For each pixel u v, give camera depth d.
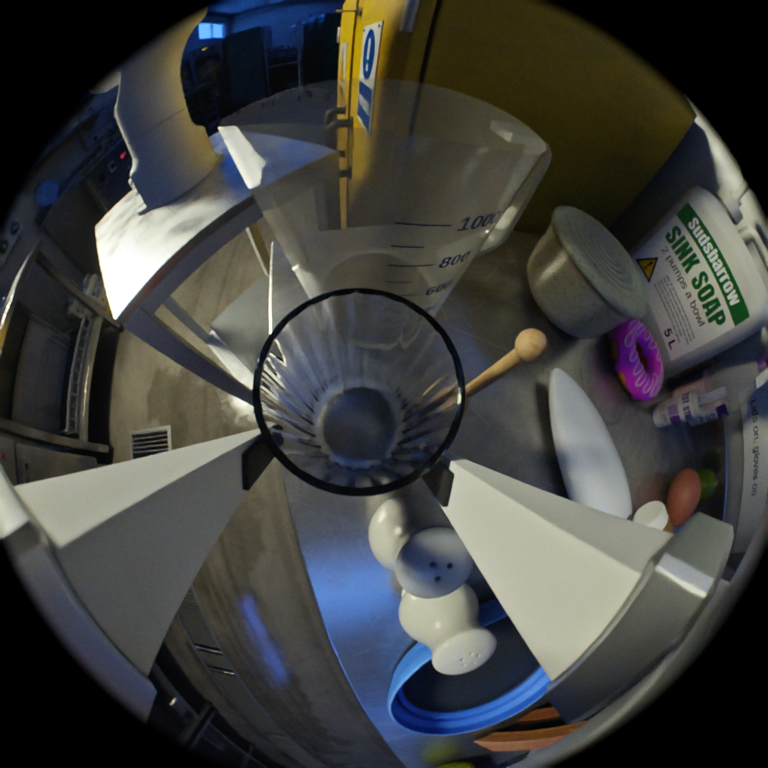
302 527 0.148
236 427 0.964
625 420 0.196
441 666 0.066
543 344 0.074
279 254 0.204
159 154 0.159
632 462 0.184
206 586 0.734
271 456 0.085
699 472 0.161
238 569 0.792
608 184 0.209
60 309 0.683
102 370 0.924
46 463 0.317
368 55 0.141
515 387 0.190
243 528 0.851
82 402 0.652
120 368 0.949
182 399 0.963
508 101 0.127
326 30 0.891
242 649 0.644
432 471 0.081
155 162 0.166
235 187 0.247
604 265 0.134
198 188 0.247
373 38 0.104
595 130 0.126
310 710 0.530
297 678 0.625
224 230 0.253
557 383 0.172
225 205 0.235
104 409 0.871
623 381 0.196
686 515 0.125
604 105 0.081
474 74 0.102
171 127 0.136
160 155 0.162
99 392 0.888
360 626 0.130
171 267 0.218
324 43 1.146
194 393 0.978
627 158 0.145
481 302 0.209
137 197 0.235
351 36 0.150
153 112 0.088
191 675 0.462
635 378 0.180
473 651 0.067
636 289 0.136
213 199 0.239
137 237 0.215
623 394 0.204
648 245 0.178
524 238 0.246
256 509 0.883
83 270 0.838
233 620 0.699
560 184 0.234
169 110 0.107
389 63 0.115
